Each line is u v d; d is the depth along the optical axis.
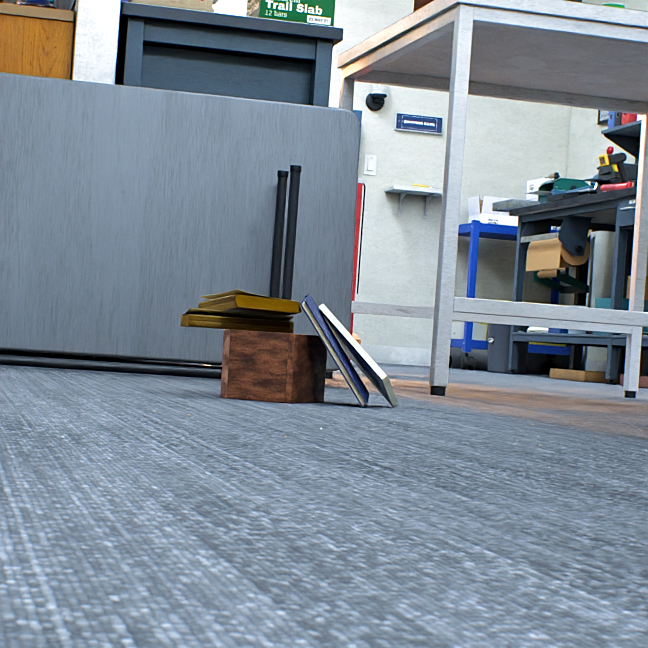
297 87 3.853
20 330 3.413
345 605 0.588
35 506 0.833
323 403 2.509
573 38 3.695
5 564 0.628
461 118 3.409
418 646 0.517
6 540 0.697
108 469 1.079
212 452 1.302
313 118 3.611
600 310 3.498
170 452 1.270
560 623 0.582
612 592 0.670
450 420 2.220
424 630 0.547
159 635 0.505
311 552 0.729
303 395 2.462
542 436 1.953
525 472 1.326
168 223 3.510
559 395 4.204
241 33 3.769
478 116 9.322
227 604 0.572
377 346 9.179
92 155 3.481
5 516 0.782
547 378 7.522
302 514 0.885
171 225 3.512
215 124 3.554
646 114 4.523
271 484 1.054
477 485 1.162
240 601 0.580
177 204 3.519
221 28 3.758
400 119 9.190
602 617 0.602
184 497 0.932
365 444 1.549
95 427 1.516
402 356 9.214
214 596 0.587
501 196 9.358
